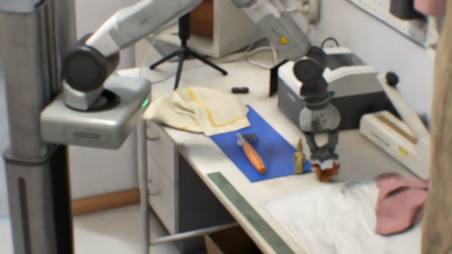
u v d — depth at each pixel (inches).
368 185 94.71
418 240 86.04
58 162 101.03
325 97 90.99
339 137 103.96
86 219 144.06
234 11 122.77
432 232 76.30
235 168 97.55
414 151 96.34
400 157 98.31
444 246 75.37
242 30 125.27
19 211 99.48
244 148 99.63
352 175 96.58
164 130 105.38
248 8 88.06
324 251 84.31
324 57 90.15
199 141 102.68
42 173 97.65
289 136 104.01
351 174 96.76
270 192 93.40
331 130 91.74
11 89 94.22
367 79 103.75
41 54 93.93
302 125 92.43
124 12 91.78
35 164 96.63
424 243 77.25
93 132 93.50
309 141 93.04
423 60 102.01
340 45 117.91
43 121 94.25
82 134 93.86
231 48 124.52
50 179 99.32
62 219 103.98
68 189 104.72
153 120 106.28
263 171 95.70
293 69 89.59
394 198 91.81
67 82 94.58
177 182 130.48
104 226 142.43
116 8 134.30
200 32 128.90
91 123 93.31
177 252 136.68
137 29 90.94
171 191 131.83
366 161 99.23
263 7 87.75
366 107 105.22
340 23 117.03
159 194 136.58
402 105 98.62
